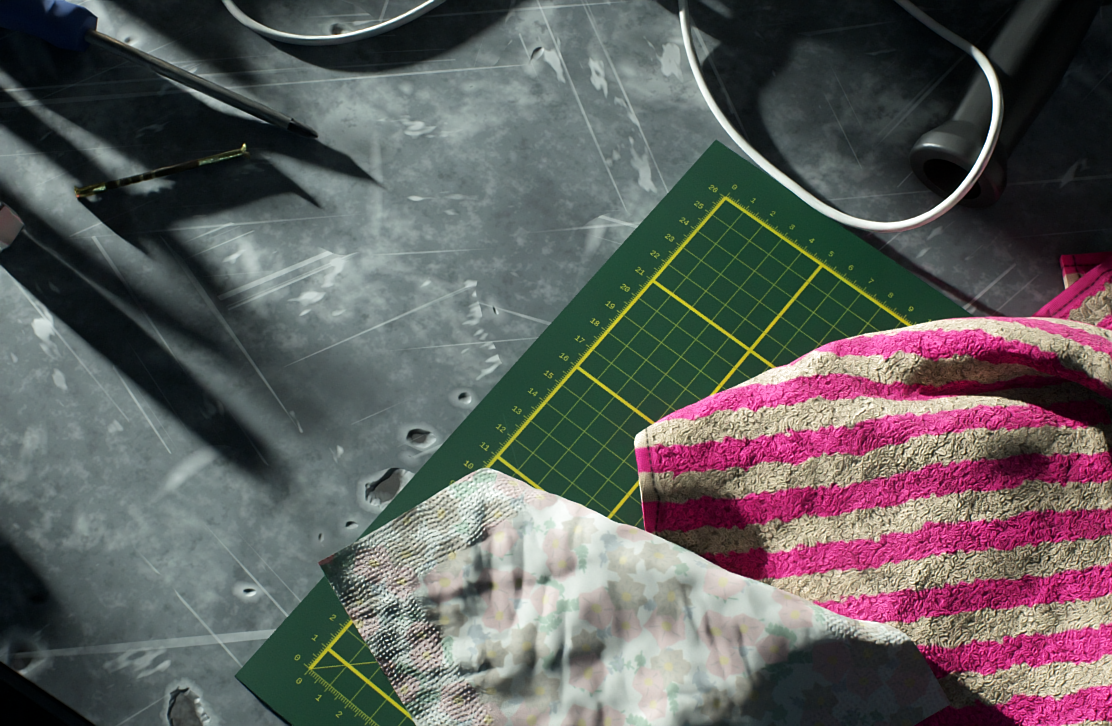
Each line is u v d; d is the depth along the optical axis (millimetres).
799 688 637
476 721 656
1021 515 644
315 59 771
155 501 692
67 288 727
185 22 777
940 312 724
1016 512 644
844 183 749
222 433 704
